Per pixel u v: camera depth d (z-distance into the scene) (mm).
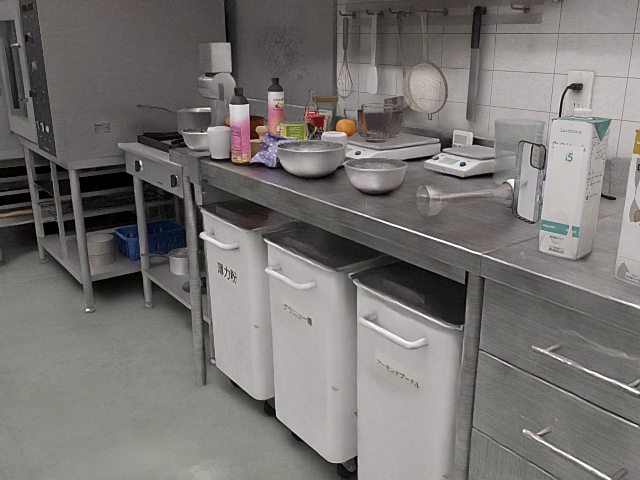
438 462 1350
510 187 1297
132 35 2667
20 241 3873
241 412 2121
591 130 961
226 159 1826
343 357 1614
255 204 2184
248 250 1854
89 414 2110
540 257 1043
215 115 1865
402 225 1218
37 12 2445
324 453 1730
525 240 1133
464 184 1551
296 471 1834
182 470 1839
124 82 2696
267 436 1994
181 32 2790
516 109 1777
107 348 2553
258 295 1895
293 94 2634
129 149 2602
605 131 990
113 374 2358
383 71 2180
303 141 1702
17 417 2093
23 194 4042
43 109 2643
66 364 2429
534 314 1011
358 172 1412
